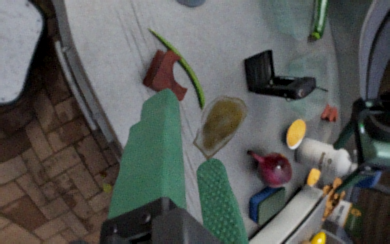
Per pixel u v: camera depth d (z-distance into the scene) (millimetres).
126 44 273
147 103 143
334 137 694
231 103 393
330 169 467
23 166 929
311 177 611
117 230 64
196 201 399
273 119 471
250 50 391
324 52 547
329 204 621
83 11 234
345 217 695
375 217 770
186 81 333
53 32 903
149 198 69
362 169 279
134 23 273
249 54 392
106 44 260
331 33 570
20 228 977
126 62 278
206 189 166
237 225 132
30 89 900
